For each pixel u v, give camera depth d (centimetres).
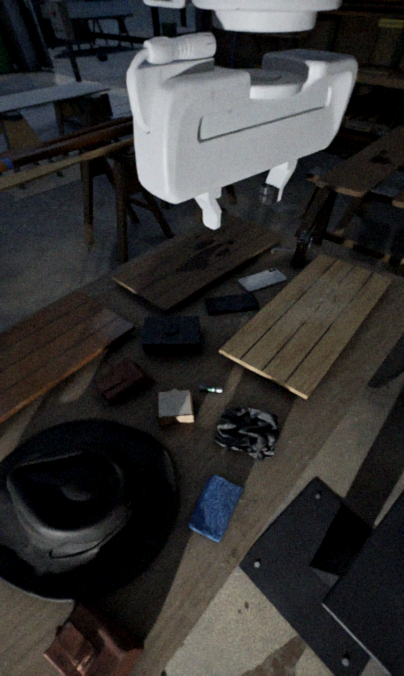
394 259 180.7
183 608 47.3
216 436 64.2
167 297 87.6
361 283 91.8
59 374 70.6
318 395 71.4
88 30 979.5
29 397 66.8
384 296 93.5
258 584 103.1
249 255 100.8
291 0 15.7
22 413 68.2
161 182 20.7
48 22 900.1
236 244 104.9
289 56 22.1
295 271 101.3
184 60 17.7
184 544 52.6
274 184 30.4
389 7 265.7
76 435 64.2
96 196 285.2
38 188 294.4
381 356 78.8
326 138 28.3
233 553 51.8
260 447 60.9
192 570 50.3
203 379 74.1
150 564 50.8
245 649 94.0
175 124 18.1
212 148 20.9
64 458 49.6
